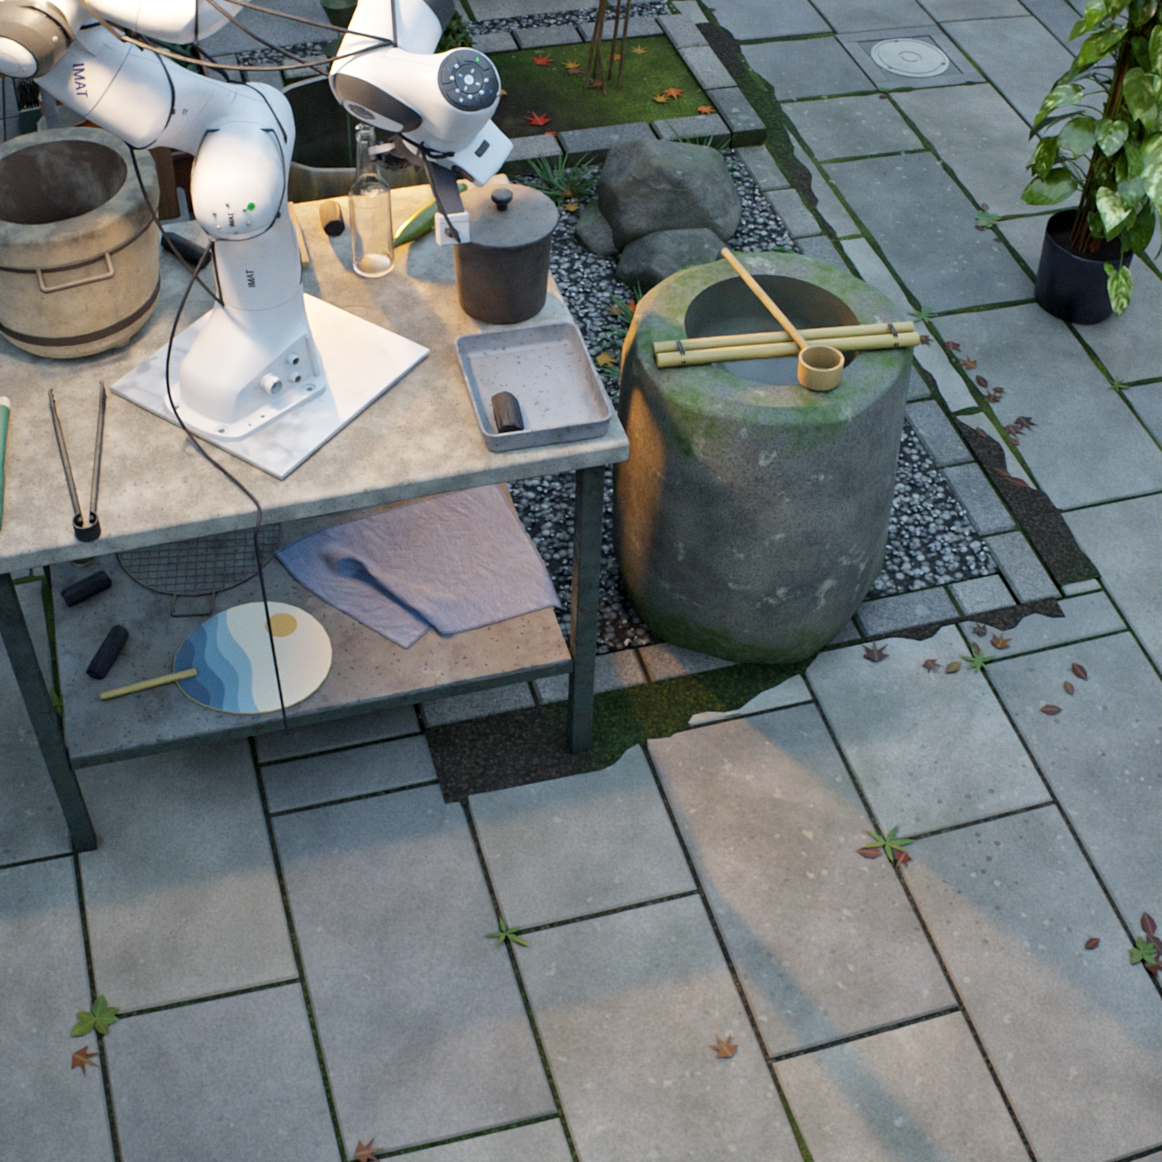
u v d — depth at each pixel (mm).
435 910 2474
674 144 3612
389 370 2253
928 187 3832
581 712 2608
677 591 2712
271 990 2369
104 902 2457
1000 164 3919
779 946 2447
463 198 2297
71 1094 2237
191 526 2070
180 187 3615
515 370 2270
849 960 2433
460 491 2751
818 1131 2243
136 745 2381
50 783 2604
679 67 4114
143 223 2159
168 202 3355
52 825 2549
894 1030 2356
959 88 4162
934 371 3368
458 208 1910
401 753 2672
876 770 2677
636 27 4220
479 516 2713
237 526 2093
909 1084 2295
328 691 2457
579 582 2389
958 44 4327
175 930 2430
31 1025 2307
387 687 2466
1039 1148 2226
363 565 2607
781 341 2505
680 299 2591
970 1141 2233
